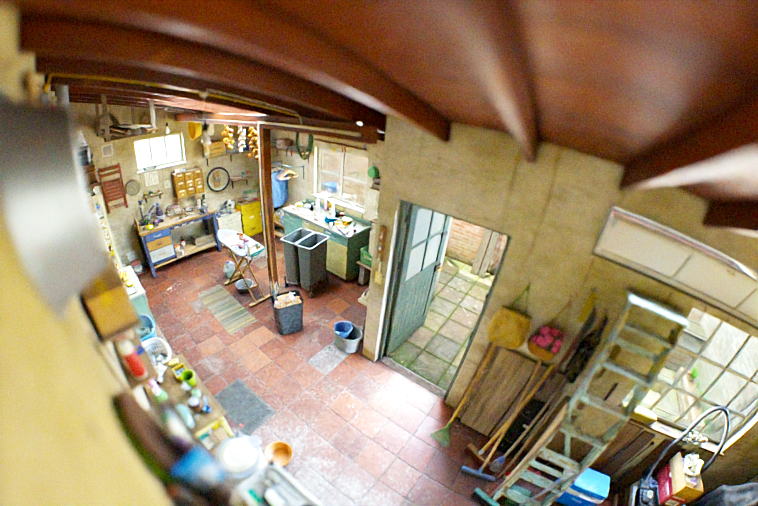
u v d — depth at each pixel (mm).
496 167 1775
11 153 320
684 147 540
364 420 2617
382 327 3111
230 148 3395
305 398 2779
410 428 2562
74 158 473
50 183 423
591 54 465
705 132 410
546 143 1523
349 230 4443
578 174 1464
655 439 1427
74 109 2634
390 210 2431
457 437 2472
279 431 2400
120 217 3852
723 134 325
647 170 876
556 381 1905
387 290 2851
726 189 677
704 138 416
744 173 466
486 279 5170
